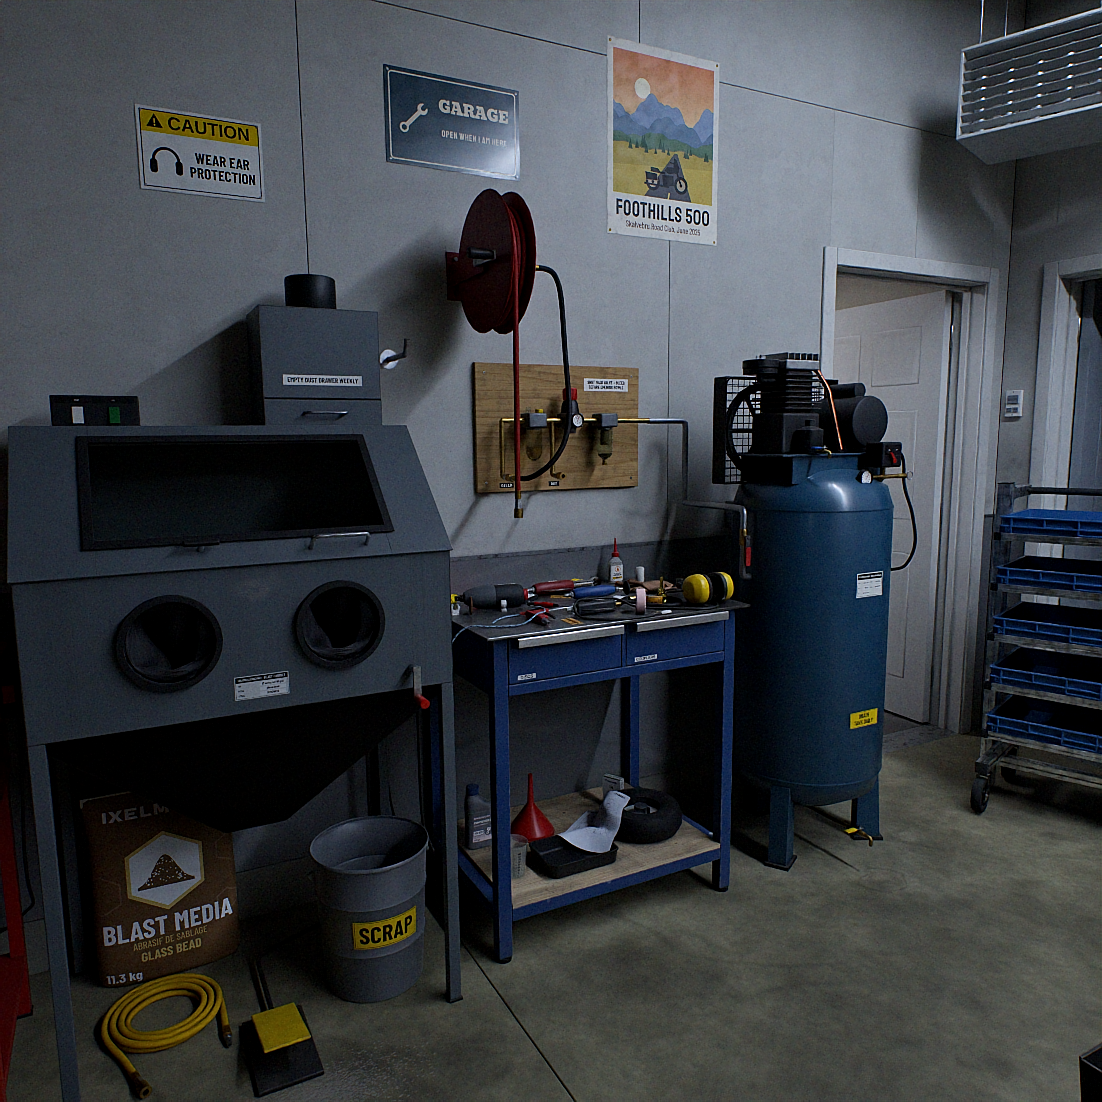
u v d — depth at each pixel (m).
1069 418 3.629
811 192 3.109
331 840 2.227
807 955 2.252
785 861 2.695
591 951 2.279
